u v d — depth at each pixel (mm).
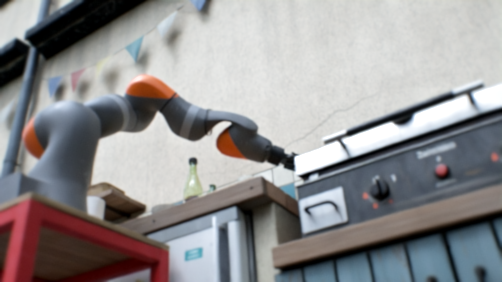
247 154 1775
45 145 1369
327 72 2180
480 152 1064
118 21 3404
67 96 3345
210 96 2541
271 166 2126
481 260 949
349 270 1085
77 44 3589
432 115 1175
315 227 1201
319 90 2161
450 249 1056
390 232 1049
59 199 1229
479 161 1057
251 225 1331
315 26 2343
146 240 1243
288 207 1368
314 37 2315
